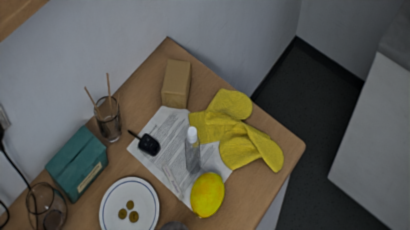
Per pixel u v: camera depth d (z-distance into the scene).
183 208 0.999
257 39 1.931
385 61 1.358
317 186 2.015
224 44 1.651
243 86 2.050
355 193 1.839
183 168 1.051
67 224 0.985
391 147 1.542
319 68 2.373
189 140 0.959
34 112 0.948
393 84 1.384
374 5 1.953
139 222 0.976
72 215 0.996
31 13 0.546
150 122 1.121
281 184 1.033
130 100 1.158
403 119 1.433
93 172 1.015
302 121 2.200
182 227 0.869
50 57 0.916
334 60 2.313
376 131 1.552
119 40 1.092
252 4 1.710
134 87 1.180
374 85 1.443
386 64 1.361
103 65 1.082
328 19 2.189
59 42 0.919
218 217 0.986
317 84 2.318
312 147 2.122
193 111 1.136
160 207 1.002
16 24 0.534
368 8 1.985
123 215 0.982
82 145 1.017
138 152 1.077
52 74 0.944
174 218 0.987
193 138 0.951
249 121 1.117
